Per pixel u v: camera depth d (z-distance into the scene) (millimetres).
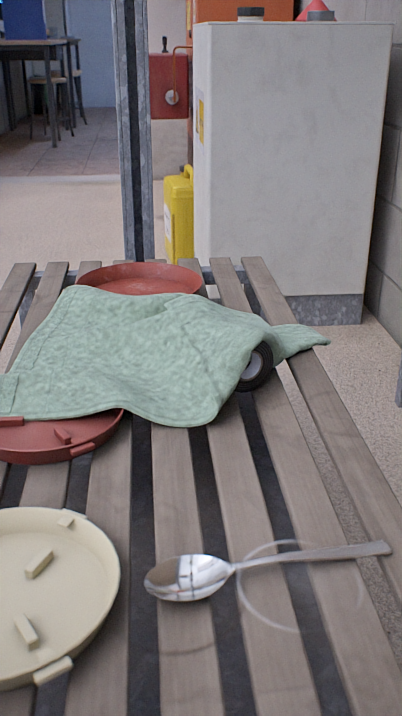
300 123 1705
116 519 576
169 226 2445
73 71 6487
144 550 721
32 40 4746
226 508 589
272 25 1602
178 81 3040
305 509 587
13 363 849
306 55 1637
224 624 631
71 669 440
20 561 527
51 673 415
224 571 503
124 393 724
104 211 3252
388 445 1397
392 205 1850
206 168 1754
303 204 1797
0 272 2419
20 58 5100
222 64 1630
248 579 512
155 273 1141
